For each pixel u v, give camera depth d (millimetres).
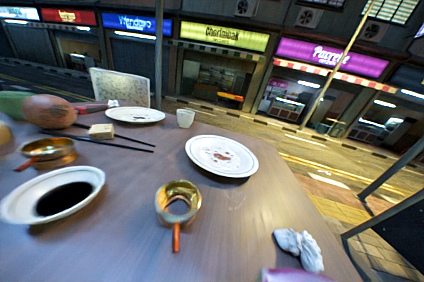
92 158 191
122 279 86
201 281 94
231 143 334
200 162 219
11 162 150
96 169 148
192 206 142
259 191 205
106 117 352
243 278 101
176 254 107
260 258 117
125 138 263
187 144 266
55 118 217
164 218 119
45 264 83
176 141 308
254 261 114
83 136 241
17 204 100
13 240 89
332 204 1274
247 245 126
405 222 321
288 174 277
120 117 363
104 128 244
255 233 139
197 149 276
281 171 283
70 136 221
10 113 225
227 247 120
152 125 371
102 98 1051
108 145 232
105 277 85
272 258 119
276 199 196
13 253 83
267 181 236
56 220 108
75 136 224
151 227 122
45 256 86
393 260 817
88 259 91
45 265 82
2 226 94
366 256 817
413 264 288
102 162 189
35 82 3359
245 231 139
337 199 1369
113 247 101
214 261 108
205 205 159
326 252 133
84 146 214
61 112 222
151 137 299
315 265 108
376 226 371
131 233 114
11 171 139
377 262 788
